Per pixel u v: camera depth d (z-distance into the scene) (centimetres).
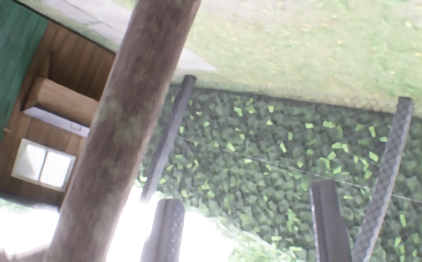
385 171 215.0
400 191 236.9
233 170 342.1
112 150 131.8
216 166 357.4
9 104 309.8
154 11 136.9
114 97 134.6
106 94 136.7
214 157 363.0
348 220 255.6
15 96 313.2
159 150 364.2
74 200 129.3
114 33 314.6
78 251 124.7
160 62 138.7
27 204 297.0
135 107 134.6
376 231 209.0
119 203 134.8
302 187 282.2
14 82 310.0
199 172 361.7
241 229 314.2
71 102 325.5
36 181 341.6
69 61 350.6
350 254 12.1
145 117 138.1
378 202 211.5
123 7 244.2
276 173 310.7
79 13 286.1
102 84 382.8
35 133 335.9
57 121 330.7
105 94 136.9
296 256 274.9
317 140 295.4
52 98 310.9
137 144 137.2
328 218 13.4
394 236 227.3
